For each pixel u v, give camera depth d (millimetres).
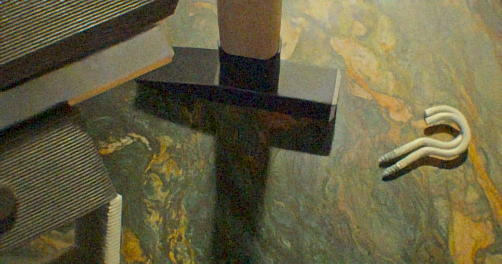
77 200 109
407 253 499
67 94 117
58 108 117
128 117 531
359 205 510
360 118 531
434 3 562
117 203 111
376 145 525
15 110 115
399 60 547
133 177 517
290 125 530
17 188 106
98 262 117
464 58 547
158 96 537
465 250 500
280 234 504
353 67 545
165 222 506
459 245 501
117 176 517
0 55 102
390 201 511
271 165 520
